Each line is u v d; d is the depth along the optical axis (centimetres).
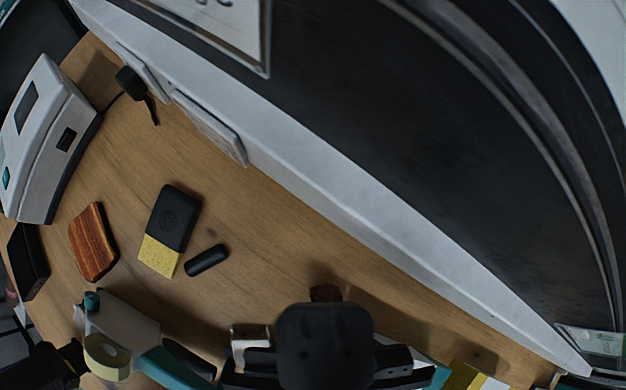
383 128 11.6
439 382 25.2
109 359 12.5
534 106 6.4
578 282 9.6
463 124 8.1
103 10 15.4
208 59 15.8
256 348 15.5
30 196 14.6
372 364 9.3
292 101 14.6
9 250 12.7
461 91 6.9
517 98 6.1
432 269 19.0
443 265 19.3
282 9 8.0
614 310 7.7
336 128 14.5
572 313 13.1
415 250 18.9
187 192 29.7
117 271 24.9
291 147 18.1
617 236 5.1
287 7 7.8
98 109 27.3
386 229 18.6
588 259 7.6
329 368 9.2
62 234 22.3
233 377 14.2
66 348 14.7
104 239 24.1
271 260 30.8
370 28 6.9
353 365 9.3
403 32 6.3
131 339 17.6
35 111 12.8
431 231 19.5
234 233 30.4
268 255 30.9
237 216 30.8
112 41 18.1
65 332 18.1
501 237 12.7
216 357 26.4
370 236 21.2
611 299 7.4
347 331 9.9
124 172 27.6
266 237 31.2
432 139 10.0
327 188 18.2
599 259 6.8
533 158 6.8
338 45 8.4
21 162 11.5
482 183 10.1
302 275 31.4
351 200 18.4
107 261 23.6
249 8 8.6
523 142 6.7
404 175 14.3
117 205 26.6
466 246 17.3
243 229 30.7
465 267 19.8
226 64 15.0
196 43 14.4
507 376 36.0
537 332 21.2
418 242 19.1
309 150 18.3
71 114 19.0
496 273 17.9
